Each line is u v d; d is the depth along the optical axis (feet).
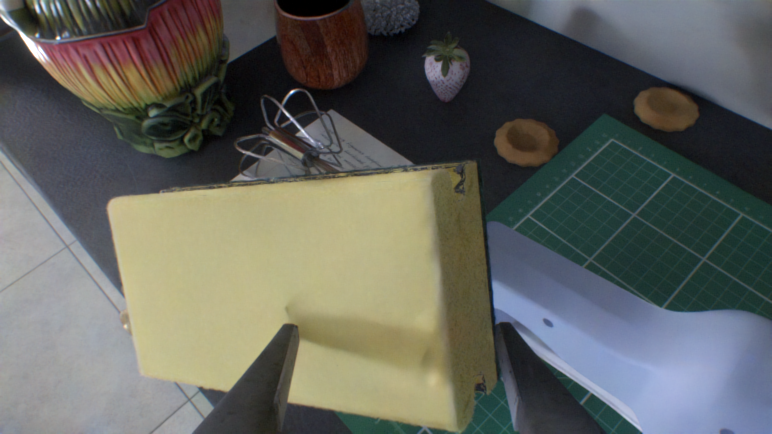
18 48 1.741
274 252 0.605
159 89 1.196
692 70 1.385
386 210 0.524
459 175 0.574
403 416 0.561
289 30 1.342
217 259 0.653
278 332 0.582
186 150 1.397
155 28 1.092
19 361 4.124
